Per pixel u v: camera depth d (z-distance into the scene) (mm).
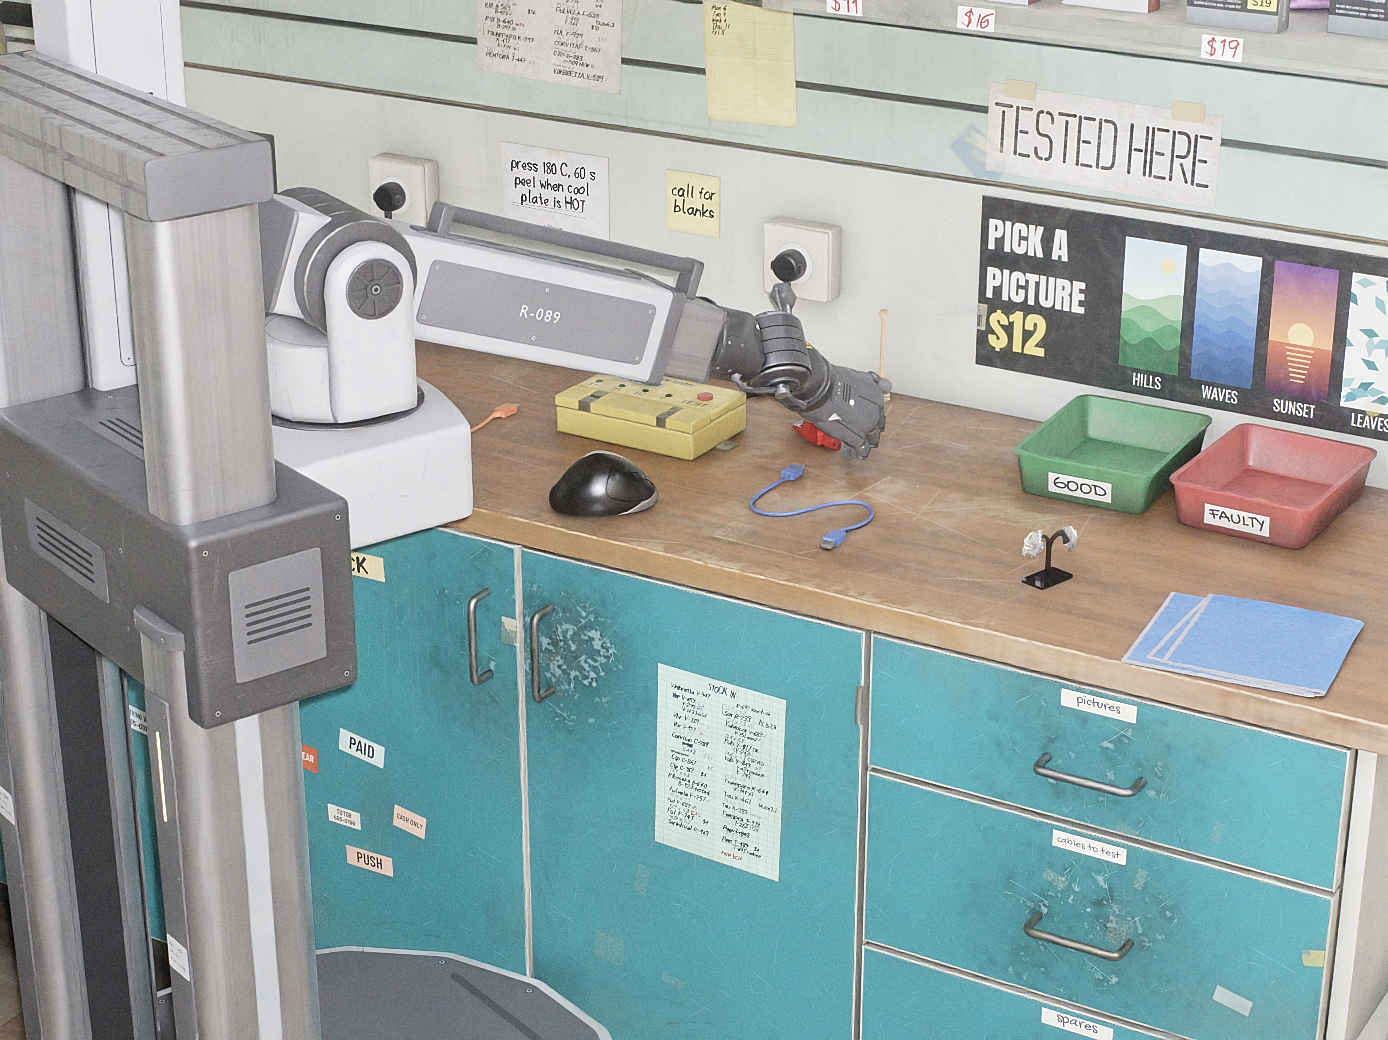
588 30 3116
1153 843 2451
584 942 2864
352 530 2281
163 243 1997
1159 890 2451
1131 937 2485
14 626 2405
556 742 2788
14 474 2310
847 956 2676
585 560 2694
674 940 2793
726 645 2625
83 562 2229
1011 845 2523
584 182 3198
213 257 2026
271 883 2233
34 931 2533
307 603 2143
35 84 2196
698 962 2786
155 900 3224
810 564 2599
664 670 2677
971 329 2985
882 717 2553
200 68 3466
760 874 2700
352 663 2192
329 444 2281
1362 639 2435
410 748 2905
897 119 2939
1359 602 2513
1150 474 2689
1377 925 2443
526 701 2791
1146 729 2401
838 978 2692
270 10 3361
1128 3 2529
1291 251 2749
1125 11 2533
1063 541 2565
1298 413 2805
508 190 3263
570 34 3131
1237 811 2379
